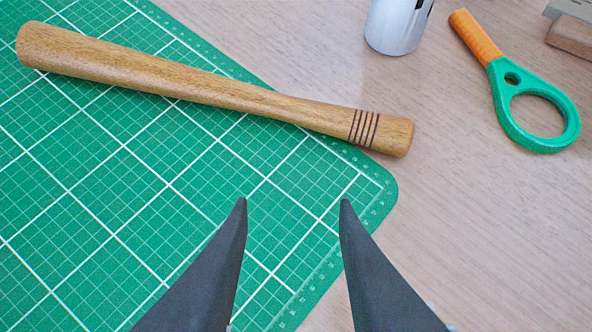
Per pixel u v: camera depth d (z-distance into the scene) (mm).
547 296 299
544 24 417
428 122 360
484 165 344
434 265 306
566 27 391
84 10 399
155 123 347
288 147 342
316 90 371
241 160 335
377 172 335
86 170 326
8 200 313
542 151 347
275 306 287
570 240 318
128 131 343
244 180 327
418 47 397
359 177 332
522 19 419
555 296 299
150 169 328
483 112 367
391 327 100
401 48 381
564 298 299
